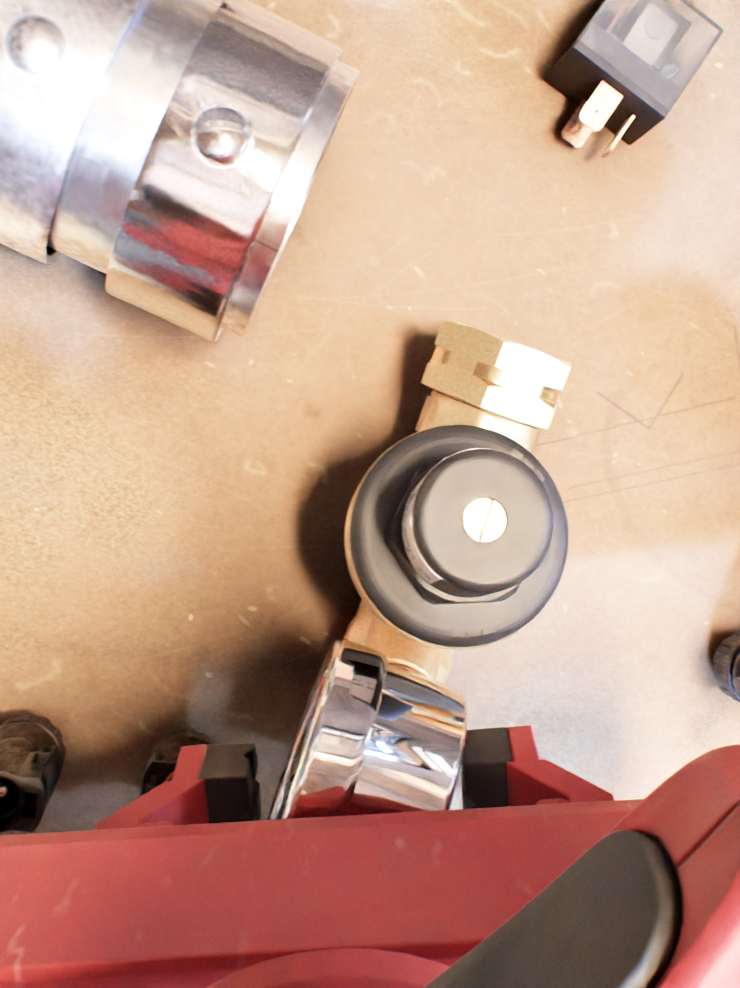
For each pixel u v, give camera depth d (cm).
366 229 35.1
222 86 26.6
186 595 34.7
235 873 21.3
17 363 34.2
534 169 35.6
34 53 25.9
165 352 34.6
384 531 28.5
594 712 36.0
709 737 36.4
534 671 35.8
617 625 36.1
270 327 34.9
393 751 25.7
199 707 34.8
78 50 26.2
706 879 10.0
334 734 25.4
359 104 35.1
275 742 35.0
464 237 35.4
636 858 10.7
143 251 27.5
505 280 35.6
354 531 28.6
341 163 35.0
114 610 34.5
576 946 10.7
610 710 36.1
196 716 34.8
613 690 36.1
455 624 28.5
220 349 34.7
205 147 26.4
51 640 34.3
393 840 21.9
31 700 34.3
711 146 36.2
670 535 36.2
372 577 28.5
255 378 34.9
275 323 34.9
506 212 35.6
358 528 28.6
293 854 21.7
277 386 34.9
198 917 20.3
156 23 27.0
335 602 35.2
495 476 25.9
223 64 26.7
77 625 34.4
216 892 20.9
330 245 35.0
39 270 34.2
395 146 35.2
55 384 34.3
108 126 26.7
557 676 35.9
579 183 35.8
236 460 34.8
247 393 34.8
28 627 34.3
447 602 27.6
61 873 21.6
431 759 25.7
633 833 11.0
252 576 34.9
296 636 35.1
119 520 34.5
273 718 35.0
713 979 9.4
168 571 34.7
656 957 9.8
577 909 11.0
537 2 35.6
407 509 26.8
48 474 34.3
